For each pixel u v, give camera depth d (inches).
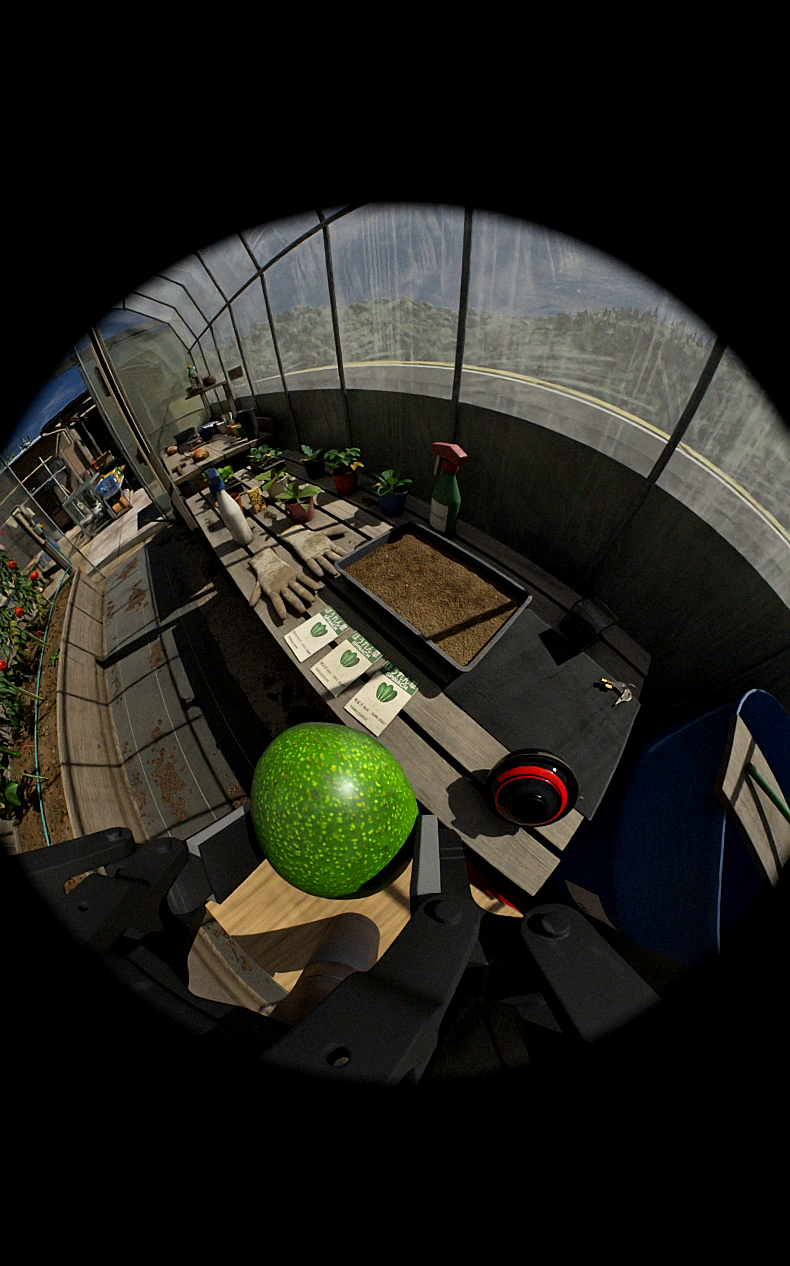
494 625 17.46
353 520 26.13
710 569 12.96
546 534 25.65
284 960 8.87
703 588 14.33
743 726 7.13
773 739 8.45
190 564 65.81
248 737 41.05
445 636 16.87
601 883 12.00
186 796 34.39
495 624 17.51
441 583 19.33
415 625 17.35
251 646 50.63
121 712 41.19
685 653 18.85
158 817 31.36
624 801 13.65
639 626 22.54
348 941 8.20
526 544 26.15
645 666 17.26
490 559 23.02
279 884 11.95
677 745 12.16
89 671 40.40
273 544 24.48
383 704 16.04
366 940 8.79
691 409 6.15
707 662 16.79
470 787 13.58
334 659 17.61
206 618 54.65
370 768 2.46
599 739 14.47
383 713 15.76
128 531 85.51
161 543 74.40
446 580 19.46
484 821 12.53
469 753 14.60
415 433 28.07
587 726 15.00
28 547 105.99
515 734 15.02
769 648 9.93
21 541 91.34
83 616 46.06
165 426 54.20
